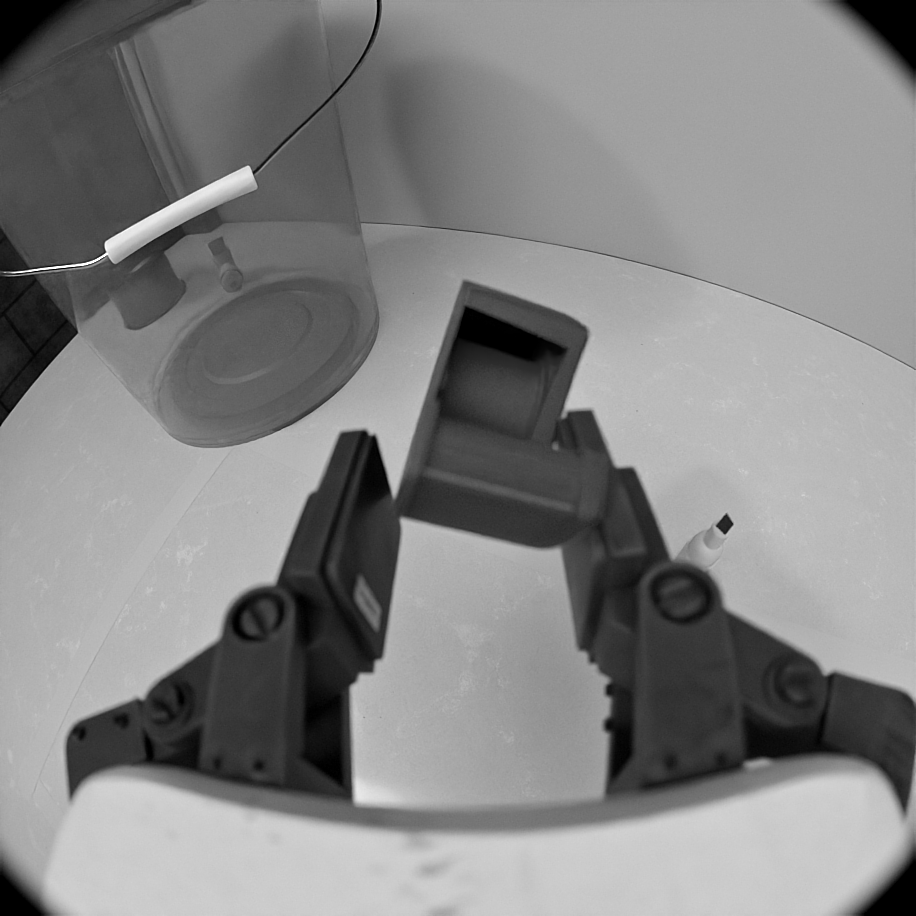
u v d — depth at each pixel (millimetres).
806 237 308
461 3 270
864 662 189
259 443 351
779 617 222
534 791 194
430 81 358
